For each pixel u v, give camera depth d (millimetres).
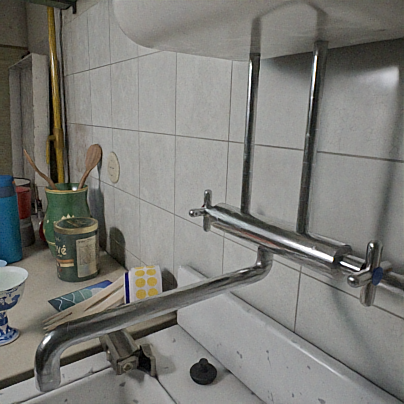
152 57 676
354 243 373
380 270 281
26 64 1327
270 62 439
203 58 548
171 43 322
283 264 460
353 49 350
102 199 993
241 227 385
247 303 516
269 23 244
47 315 683
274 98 440
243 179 389
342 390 377
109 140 901
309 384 414
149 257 787
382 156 339
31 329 638
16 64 1346
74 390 512
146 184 758
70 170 1225
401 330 343
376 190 348
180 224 661
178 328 653
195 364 546
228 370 549
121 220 896
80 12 982
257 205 487
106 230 995
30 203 1024
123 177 855
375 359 369
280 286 468
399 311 342
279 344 447
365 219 360
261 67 452
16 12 1520
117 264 922
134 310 285
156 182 720
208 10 241
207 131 560
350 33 266
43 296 753
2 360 557
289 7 209
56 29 1188
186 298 312
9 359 560
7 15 1504
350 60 354
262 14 225
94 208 1060
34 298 744
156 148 703
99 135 956
